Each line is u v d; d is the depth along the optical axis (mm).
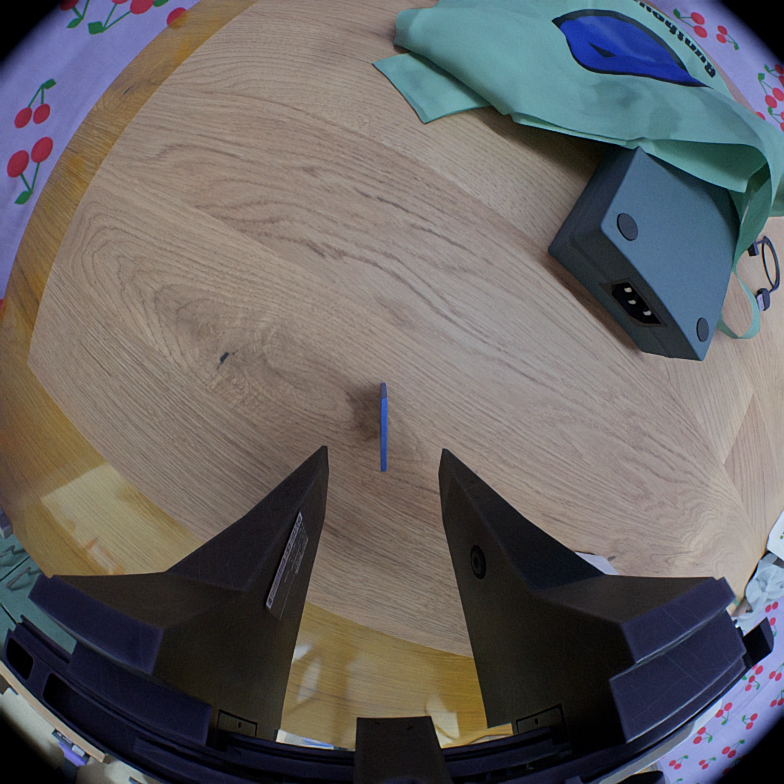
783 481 165
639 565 158
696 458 146
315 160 116
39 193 101
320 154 115
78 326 122
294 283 125
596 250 96
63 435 133
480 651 60
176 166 111
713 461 148
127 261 118
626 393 137
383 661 163
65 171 102
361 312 127
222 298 124
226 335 127
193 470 137
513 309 129
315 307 127
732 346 135
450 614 155
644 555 157
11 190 72
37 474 137
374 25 99
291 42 99
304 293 125
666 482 147
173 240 118
